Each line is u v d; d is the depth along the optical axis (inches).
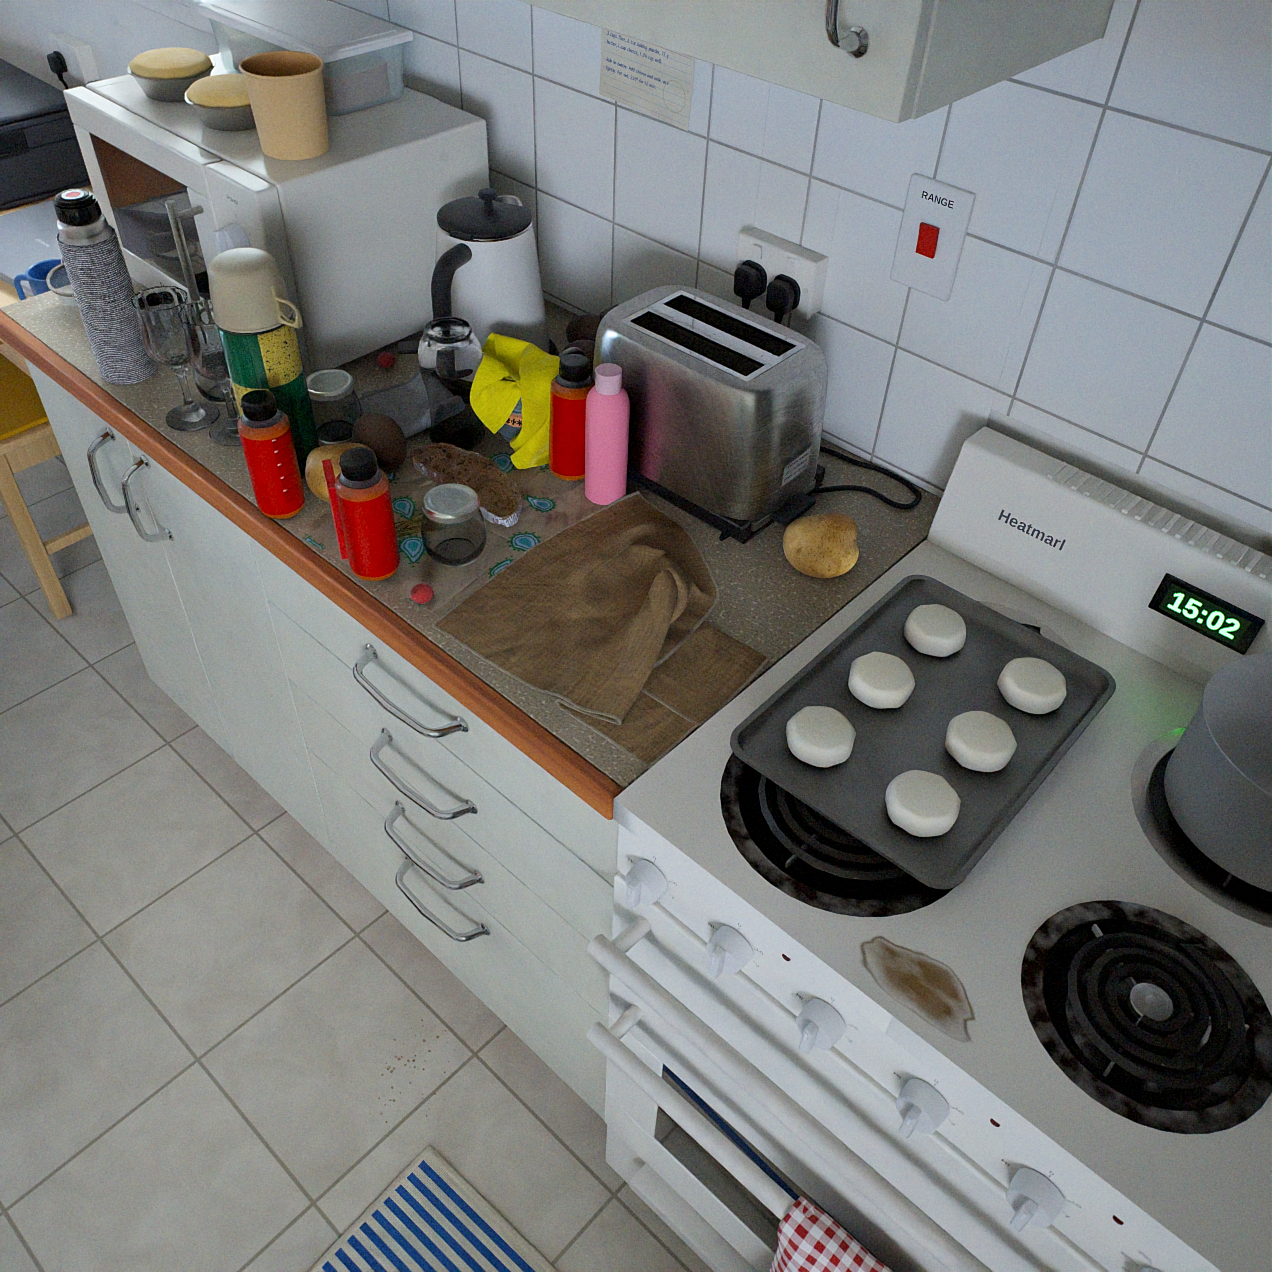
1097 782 40.39
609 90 54.39
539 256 64.34
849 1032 36.12
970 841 37.56
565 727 41.63
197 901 75.76
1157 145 38.75
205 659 70.65
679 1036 45.57
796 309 51.91
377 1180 63.15
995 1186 34.51
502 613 45.88
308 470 50.03
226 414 55.88
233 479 51.99
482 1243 60.75
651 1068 49.56
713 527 50.70
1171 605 43.71
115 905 75.30
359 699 54.80
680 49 35.11
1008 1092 31.93
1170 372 42.40
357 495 43.61
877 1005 33.82
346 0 64.84
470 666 43.75
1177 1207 29.82
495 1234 61.10
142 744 85.51
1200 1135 31.24
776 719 41.25
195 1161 63.53
